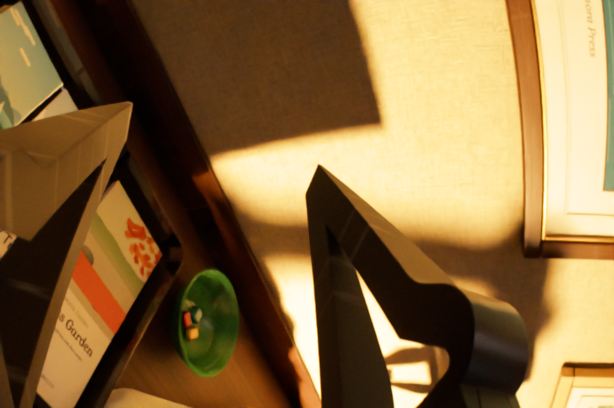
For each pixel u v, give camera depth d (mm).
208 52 371
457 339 60
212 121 431
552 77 218
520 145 282
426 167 351
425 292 70
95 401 401
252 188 474
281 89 368
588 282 317
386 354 569
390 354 565
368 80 321
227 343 558
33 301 75
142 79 418
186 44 374
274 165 437
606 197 243
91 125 78
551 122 241
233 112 411
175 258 497
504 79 254
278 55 344
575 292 335
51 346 364
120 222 435
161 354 512
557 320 372
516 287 380
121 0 352
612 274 291
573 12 173
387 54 296
